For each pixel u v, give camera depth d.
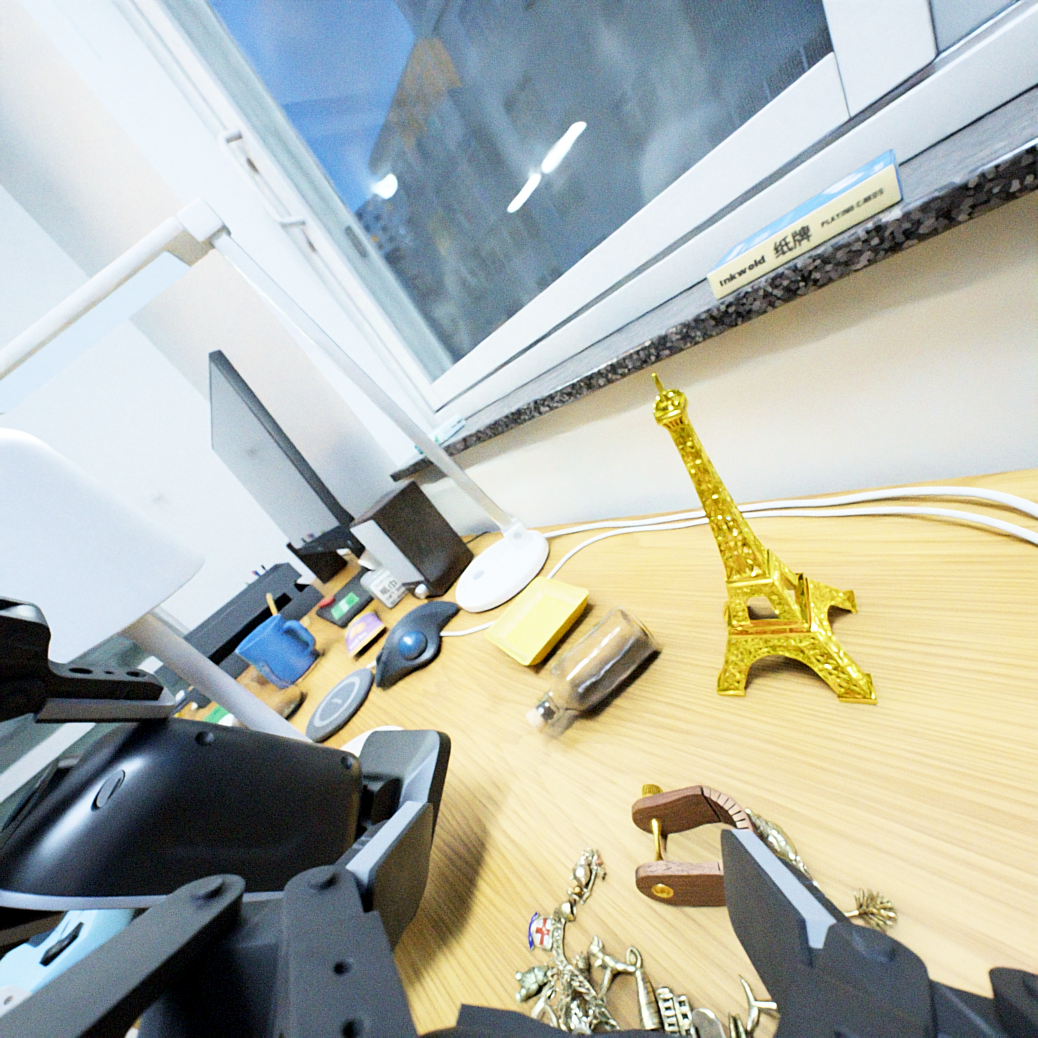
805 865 0.159
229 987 0.064
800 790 0.178
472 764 0.300
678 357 0.322
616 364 0.325
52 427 1.073
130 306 0.372
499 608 0.462
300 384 0.779
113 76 0.559
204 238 0.358
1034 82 0.220
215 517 1.270
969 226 0.198
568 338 0.494
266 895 0.148
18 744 2.463
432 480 0.721
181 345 1.053
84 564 0.194
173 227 0.340
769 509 0.331
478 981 0.191
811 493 0.332
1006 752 0.151
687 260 0.368
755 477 0.352
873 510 0.264
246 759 0.158
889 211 0.194
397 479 0.734
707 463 0.184
